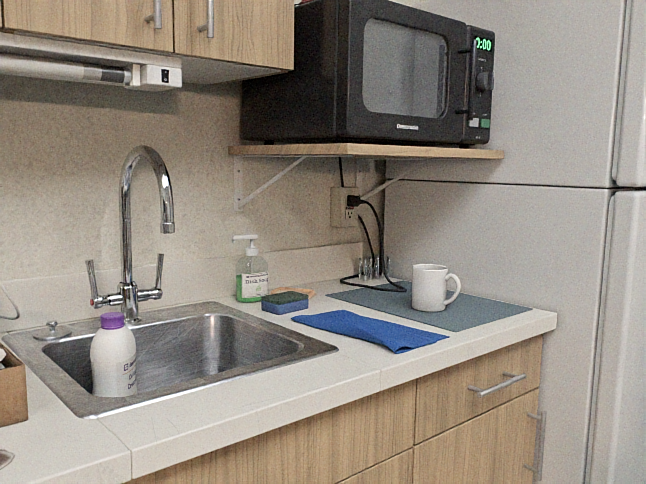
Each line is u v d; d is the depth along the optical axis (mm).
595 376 1285
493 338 1152
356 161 1683
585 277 1272
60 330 1089
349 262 1692
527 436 1359
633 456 1336
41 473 613
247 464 817
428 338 1097
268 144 1330
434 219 1576
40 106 1117
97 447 670
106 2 876
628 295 1210
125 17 897
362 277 1693
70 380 865
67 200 1170
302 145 1146
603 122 1217
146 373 1169
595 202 1243
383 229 1801
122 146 1231
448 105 1263
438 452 1125
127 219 1151
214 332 1259
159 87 1002
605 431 1266
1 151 1082
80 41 877
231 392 836
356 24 1059
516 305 1368
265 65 1076
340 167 1599
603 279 1255
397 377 968
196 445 722
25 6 805
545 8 1292
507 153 1393
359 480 981
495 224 1433
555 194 1309
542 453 1324
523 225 1376
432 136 1239
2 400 711
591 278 1263
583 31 1233
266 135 1270
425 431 1089
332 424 921
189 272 1350
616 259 1219
